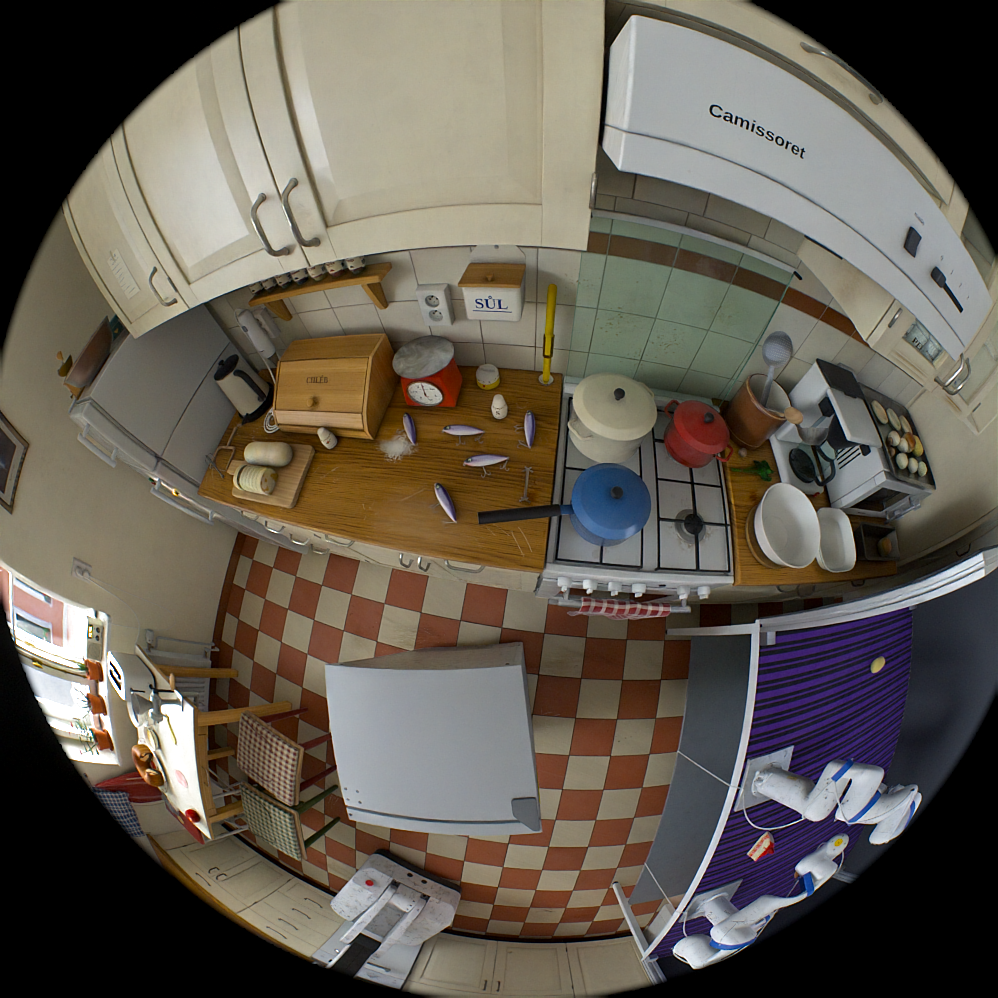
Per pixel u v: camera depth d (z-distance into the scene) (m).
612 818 0.918
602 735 1.154
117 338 0.445
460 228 0.307
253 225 0.241
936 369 0.204
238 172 0.180
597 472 0.678
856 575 0.600
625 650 1.342
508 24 0.073
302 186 0.231
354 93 0.133
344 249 0.329
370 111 0.160
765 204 0.123
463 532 0.728
